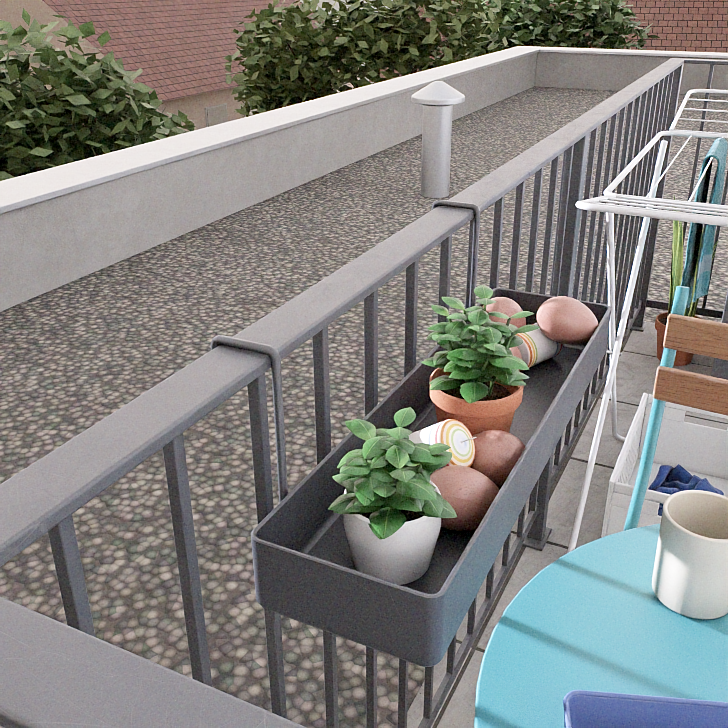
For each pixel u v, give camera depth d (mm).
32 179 3683
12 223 3361
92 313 3366
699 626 757
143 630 1741
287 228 4471
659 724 628
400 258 857
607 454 2367
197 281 3709
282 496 693
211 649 1691
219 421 2550
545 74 9840
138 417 553
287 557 621
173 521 614
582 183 1632
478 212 1027
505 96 8994
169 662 1659
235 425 2527
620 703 625
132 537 2028
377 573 674
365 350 877
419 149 6445
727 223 1093
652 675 705
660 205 1357
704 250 1935
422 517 653
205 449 2401
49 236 3550
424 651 595
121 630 1741
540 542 1989
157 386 594
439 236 935
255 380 669
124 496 2187
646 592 799
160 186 4141
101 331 3196
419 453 656
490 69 8374
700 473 2251
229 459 2351
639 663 717
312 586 621
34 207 3447
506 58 8710
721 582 741
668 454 2271
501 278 3727
